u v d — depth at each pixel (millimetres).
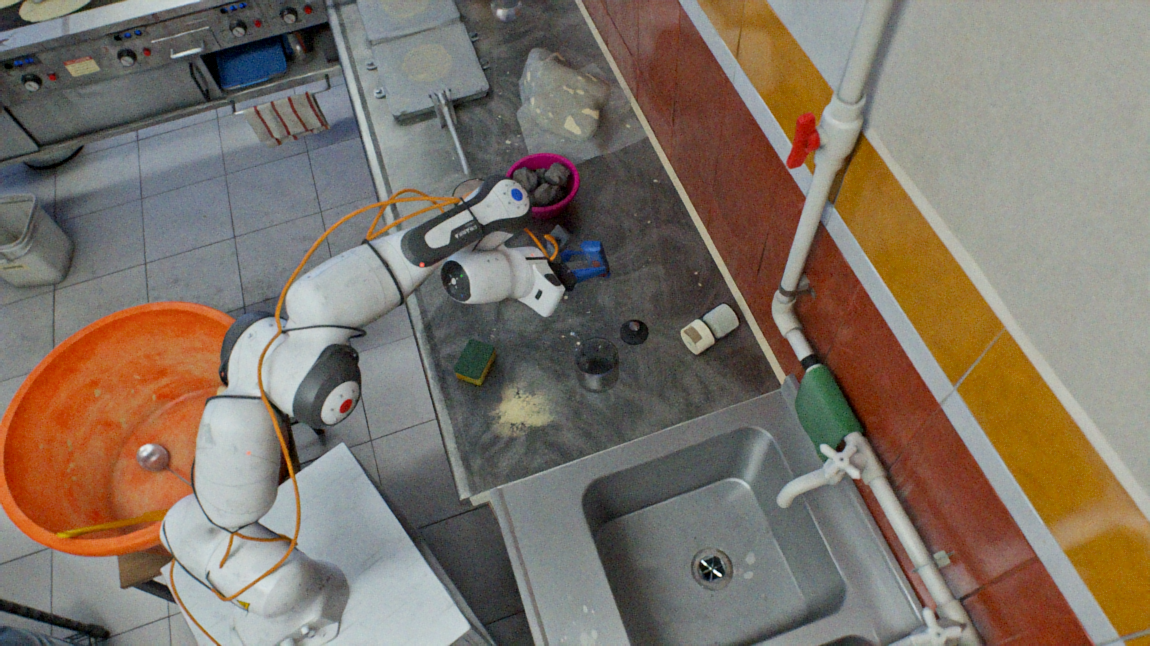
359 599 1483
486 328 1603
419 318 1621
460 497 1424
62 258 2838
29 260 2701
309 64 2579
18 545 2350
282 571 1141
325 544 1540
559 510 1402
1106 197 659
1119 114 622
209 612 1485
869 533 1300
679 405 1493
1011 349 829
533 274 1340
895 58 877
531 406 1508
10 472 1678
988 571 1014
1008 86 727
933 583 1086
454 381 1545
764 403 1486
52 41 2109
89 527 1635
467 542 2284
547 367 1550
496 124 1894
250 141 3156
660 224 1715
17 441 1731
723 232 1589
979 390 908
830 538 1352
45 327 2747
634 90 1881
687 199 1735
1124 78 608
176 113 2494
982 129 778
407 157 1854
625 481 1486
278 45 2611
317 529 1556
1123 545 759
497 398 1521
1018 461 879
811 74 1051
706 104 1457
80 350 1842
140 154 3151
